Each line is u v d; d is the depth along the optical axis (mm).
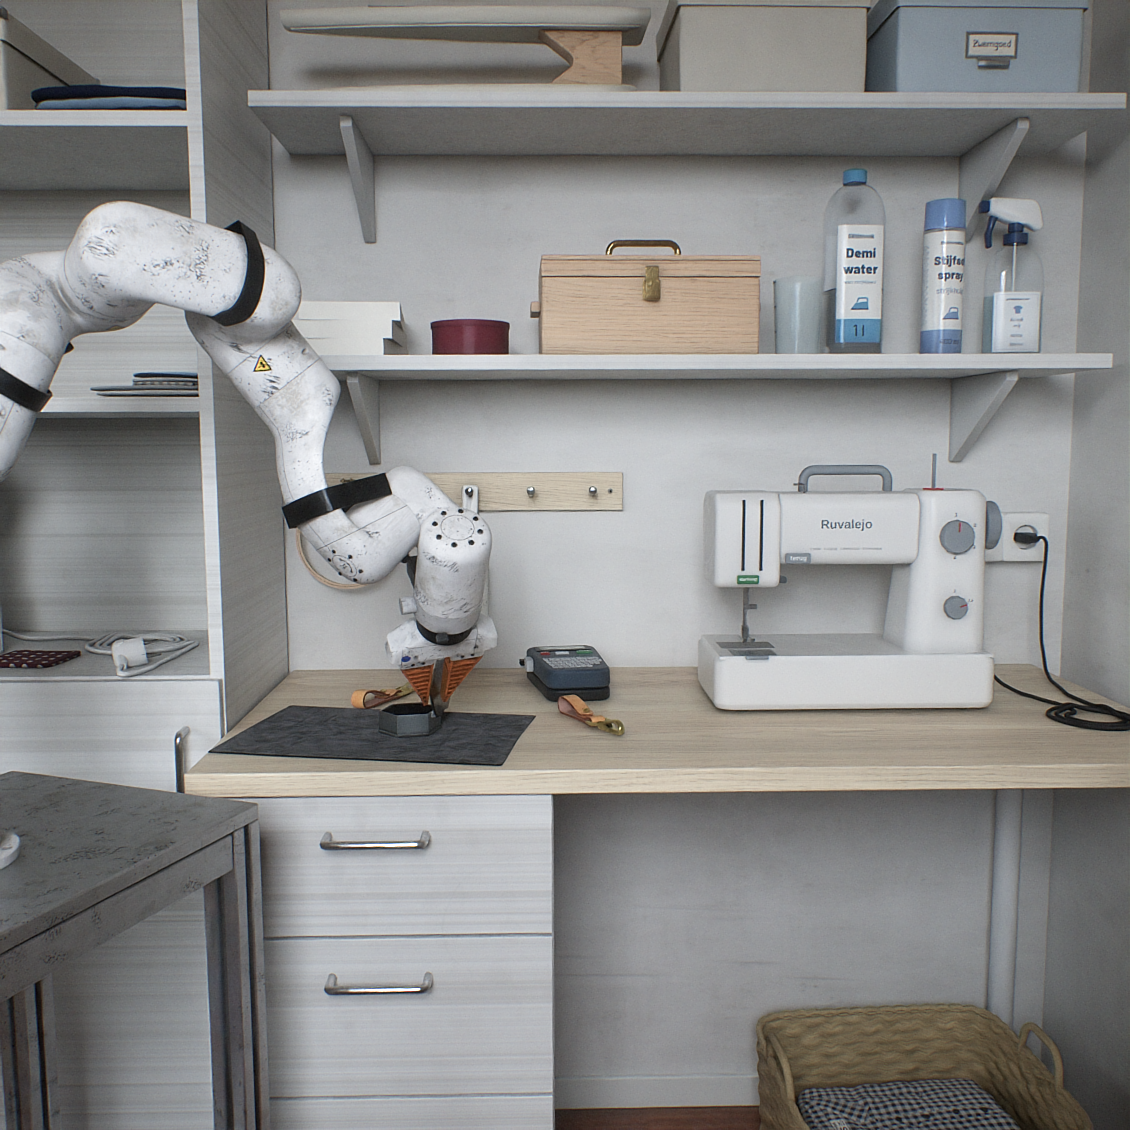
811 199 1717
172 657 1502
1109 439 1652
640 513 1768
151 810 1076
